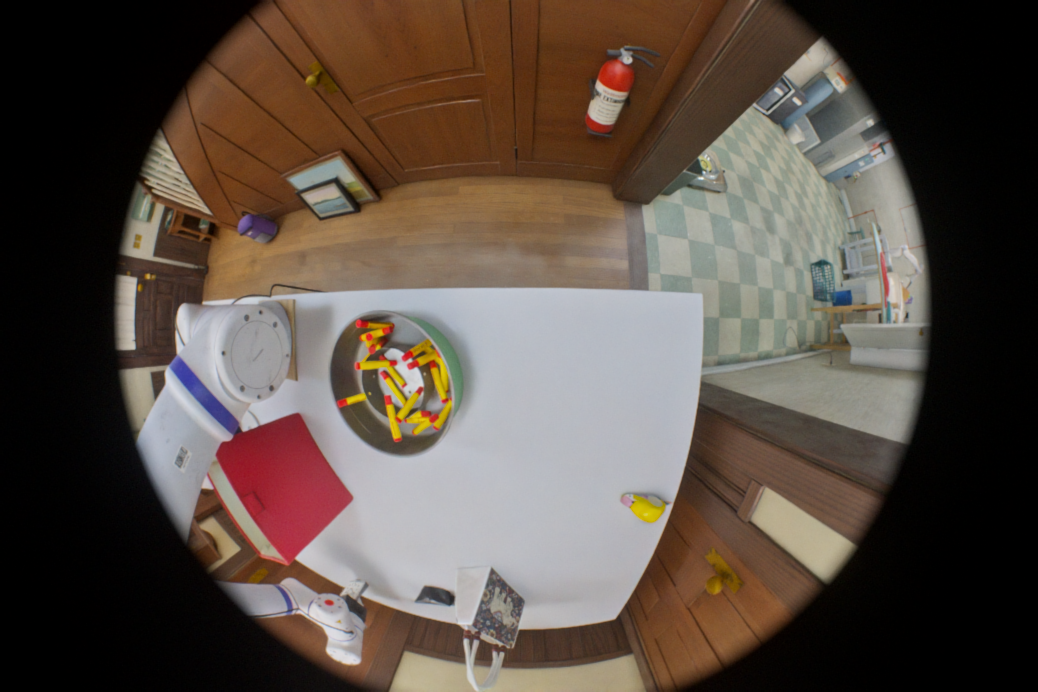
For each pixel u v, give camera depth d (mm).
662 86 466
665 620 237
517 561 402
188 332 134
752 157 1190
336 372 351
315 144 650
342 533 401
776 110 1033
